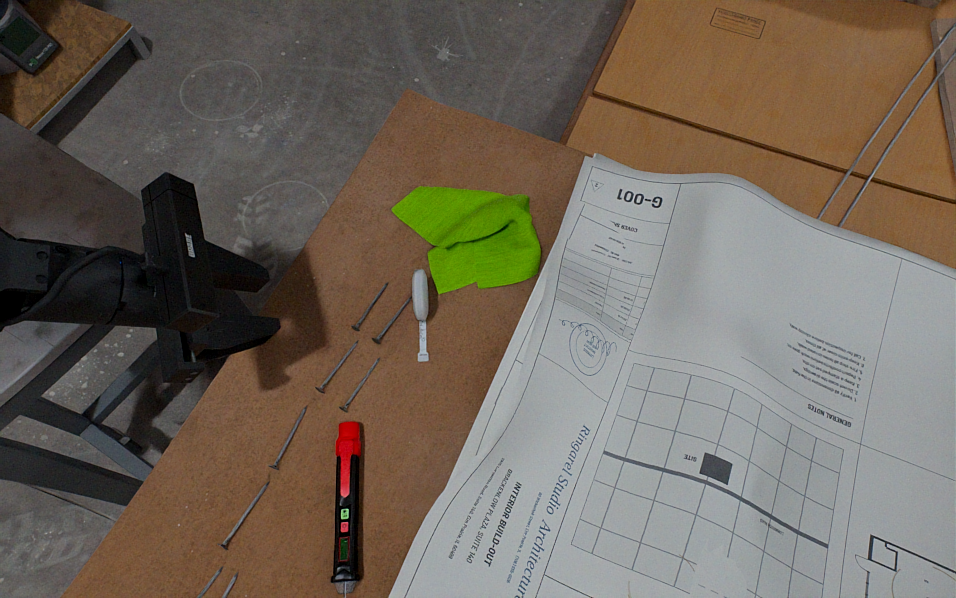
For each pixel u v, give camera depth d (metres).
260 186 1.721
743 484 0.574
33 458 0.721
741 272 0.657
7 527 1.348
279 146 1.781
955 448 0.630
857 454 0.624
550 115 1.849
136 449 1.369
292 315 0.681
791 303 0.672
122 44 1.812
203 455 0.616
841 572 0.579
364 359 0.661
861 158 1.419
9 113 1.663
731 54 1.549
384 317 0.682
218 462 0.614
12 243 0.425
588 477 0.604
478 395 0.646
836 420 0.636
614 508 0.586
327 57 1.927
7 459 0.692
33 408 1.094
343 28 1.979
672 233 0.710
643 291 0.688
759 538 0.566
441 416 0.636
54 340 0.660
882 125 1.441
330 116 1.831
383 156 0.775
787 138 1.441
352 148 1.784
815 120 1.464
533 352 0.594
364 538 0.586
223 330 0.531
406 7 2.024
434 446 0.623
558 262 0.683
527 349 0.593
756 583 0.550
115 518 1.354
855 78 1.518
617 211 0.735
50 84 1.709
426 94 1.874
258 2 2.017
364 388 0.647
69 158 0.758
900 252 0.706
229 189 1.715
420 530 0.530
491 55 1.945
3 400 0.644
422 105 0.811
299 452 0.619
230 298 0.870
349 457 0.593
